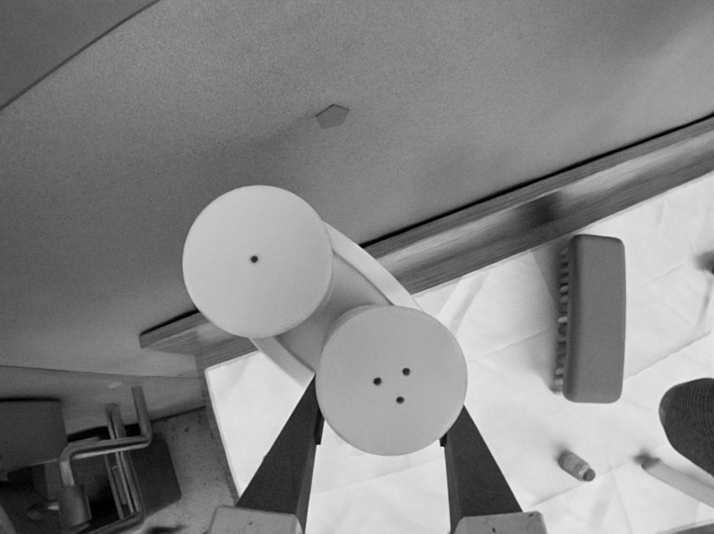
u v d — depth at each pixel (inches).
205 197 7.56
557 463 12.36
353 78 5.86
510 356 13.81
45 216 6.02
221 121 5.81
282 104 5.93
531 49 6.15
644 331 12.79
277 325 4.24
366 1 4.51
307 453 4.70
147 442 20.42
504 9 5.12
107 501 46.48
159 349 13.93
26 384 15.39
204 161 6.55
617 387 10.83
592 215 14.40
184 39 4.17
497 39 5.76
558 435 12.65
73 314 10.25
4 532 16.15
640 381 12.36
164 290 11.01
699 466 3.25
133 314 11.89
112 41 3.74
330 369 4.22
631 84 7.95
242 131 6.20
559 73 7.01
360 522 13.32
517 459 12.77
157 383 24.33
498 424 13.27
